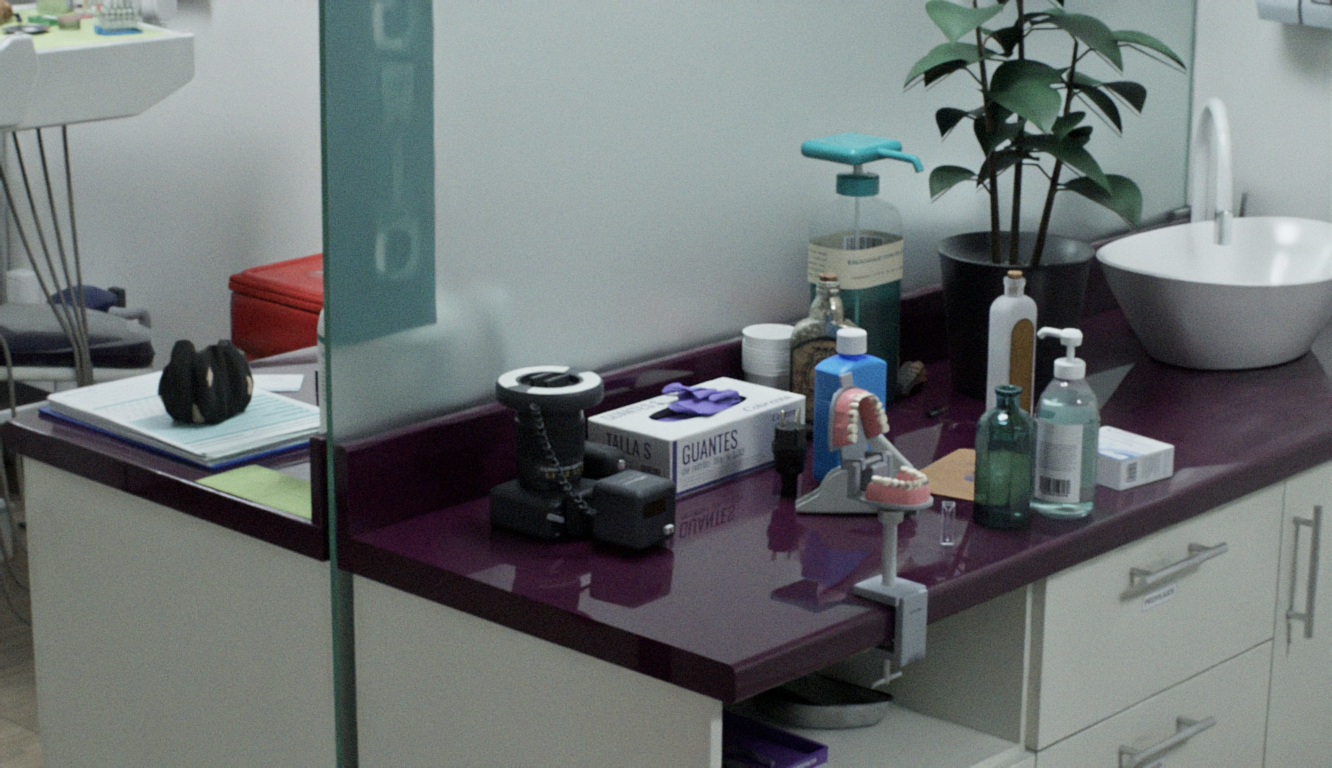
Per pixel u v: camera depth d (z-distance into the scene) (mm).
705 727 2855
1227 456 3470
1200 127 4148
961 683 3305
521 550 3115
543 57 3268
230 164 5841
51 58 4993
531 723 3029
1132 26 4118
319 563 3218
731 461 3359
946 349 3885
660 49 3407
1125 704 3380
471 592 3031
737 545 3138
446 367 3249
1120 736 3386
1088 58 4051
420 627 3121
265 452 3435
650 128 3420
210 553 3353
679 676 2845
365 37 3068
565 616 2940
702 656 2819
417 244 3181
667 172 3456
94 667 3566
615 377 3418
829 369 3299
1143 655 3388
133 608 3482
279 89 5692
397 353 3190
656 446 3285
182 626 3420
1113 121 3748
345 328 3127
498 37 3211
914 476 2956
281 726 3325
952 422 3600
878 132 3736
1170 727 3467
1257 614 3572
